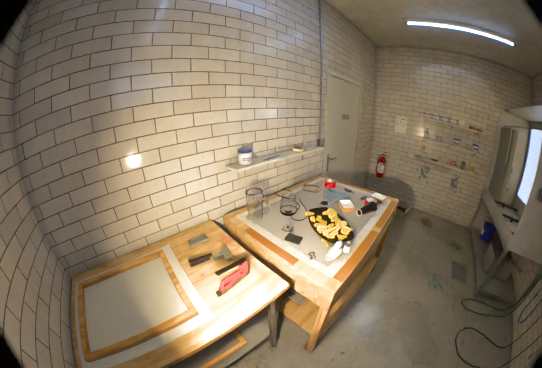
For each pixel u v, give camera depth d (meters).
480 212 1.983
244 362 0.993
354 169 2.966
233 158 1.297
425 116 2.289
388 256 1.987
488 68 1.190
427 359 0.747
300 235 1.087
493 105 1.381
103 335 0.385
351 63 2.066
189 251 0.964
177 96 0.886
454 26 0.903
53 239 0.503
